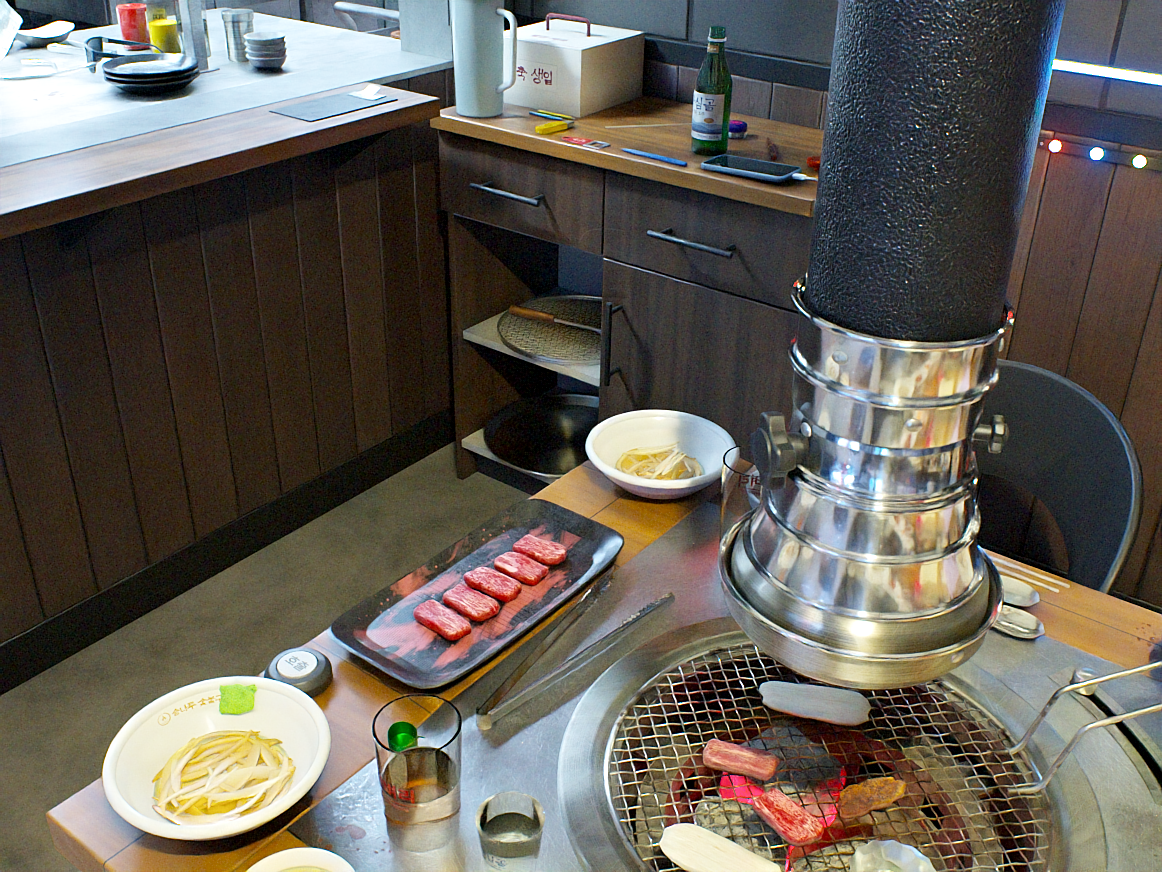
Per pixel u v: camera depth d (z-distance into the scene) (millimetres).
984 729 990
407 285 2593
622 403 2318
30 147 1883
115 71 2166
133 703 2077
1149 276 1988
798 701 1006
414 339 2667
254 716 966
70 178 1749
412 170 2500
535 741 976
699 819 957
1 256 1836
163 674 2144
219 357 2241
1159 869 871
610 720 998
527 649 1078
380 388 2628
